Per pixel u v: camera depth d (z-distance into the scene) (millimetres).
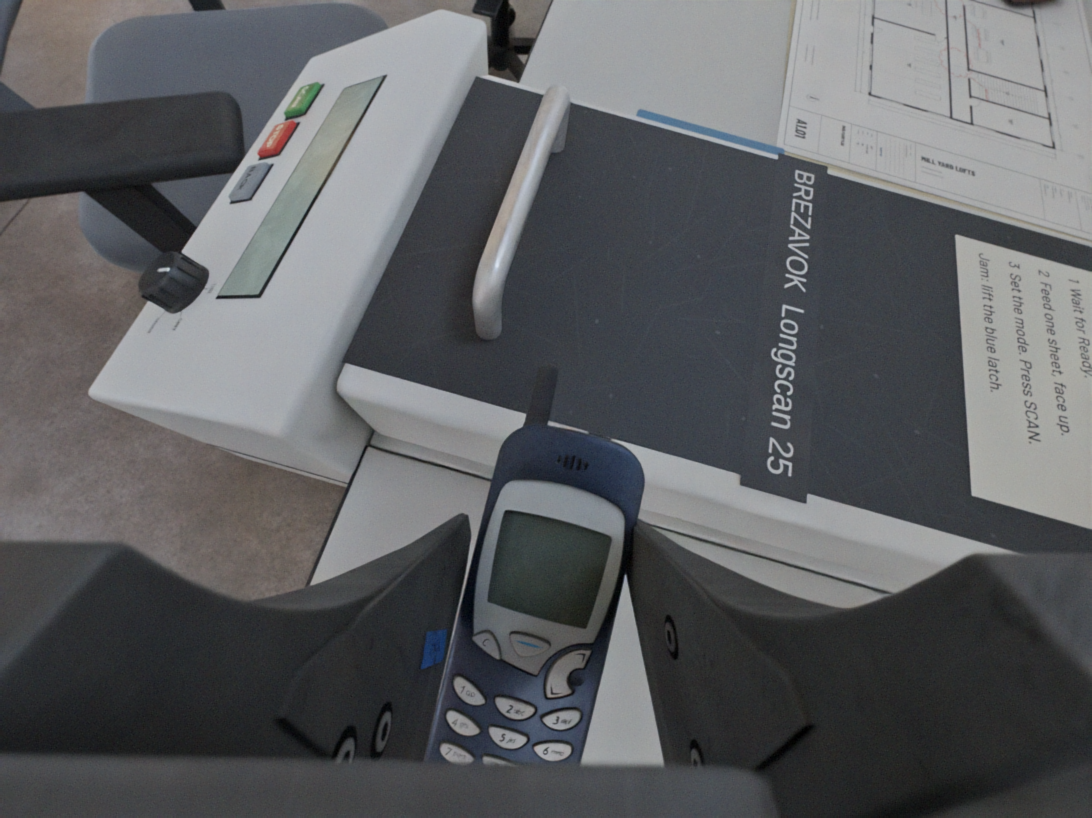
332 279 202
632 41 401
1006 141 398
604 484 124
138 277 1101
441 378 198
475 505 258
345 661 61
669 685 95
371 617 68
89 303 1068
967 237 252
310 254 206
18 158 379
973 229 255
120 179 396
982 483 204
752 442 200
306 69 312
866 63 416
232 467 974
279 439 181
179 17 723
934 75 419
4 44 590
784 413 207
